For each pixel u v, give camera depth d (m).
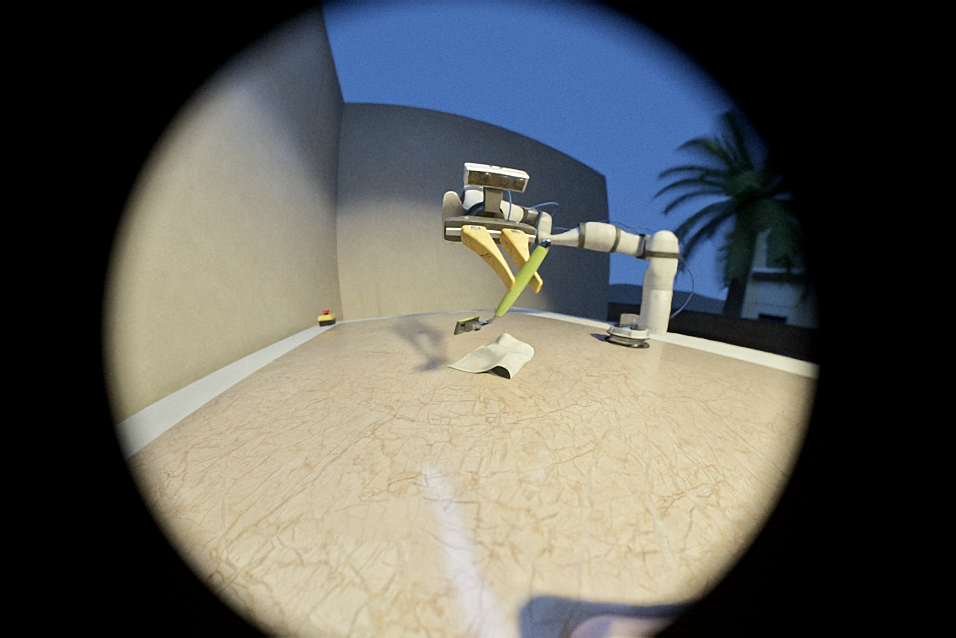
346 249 1.331
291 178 0.581
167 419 0.096
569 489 0.089
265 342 0.499
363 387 0.232
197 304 0.244
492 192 0.224
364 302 1.474
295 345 0.455
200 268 0.246
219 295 0.310
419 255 1.539
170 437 0.078
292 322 0.688
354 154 1.146
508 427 0.156
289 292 0.670
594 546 0.054
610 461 0.102
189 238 0.205
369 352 0.384
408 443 0.139
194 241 0.219
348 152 1.124
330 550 0.055
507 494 0.093
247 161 0.320
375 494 0.092
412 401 0.203
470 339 0.468
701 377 0.175
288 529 0.058
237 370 0.261
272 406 0.168
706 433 0.092
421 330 0.600
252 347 0.433
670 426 0.115
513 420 0.165
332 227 1.176
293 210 0.647
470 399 0.206
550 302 2.110
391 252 1.458
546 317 0.795
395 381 0.252
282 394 0.197
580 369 0.260
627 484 0.081
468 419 0.171
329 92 0.685
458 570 0.054
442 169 1.413
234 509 0.055
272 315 0.548
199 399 0.150
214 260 0.285
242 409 0.152
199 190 0.200
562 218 1.933
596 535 0.059
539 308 2.071
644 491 0.072
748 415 0.086
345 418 0.166
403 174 1.324
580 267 2.175
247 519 0.054
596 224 0.464
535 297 2.021
